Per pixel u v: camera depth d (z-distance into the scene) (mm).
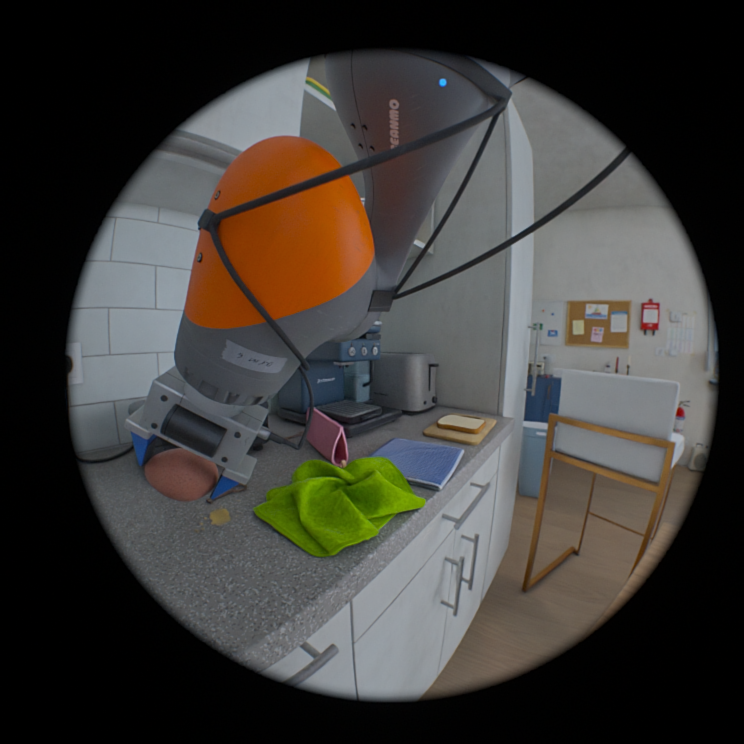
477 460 586
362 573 289
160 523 319
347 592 271
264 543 308
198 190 513
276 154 151
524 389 1166
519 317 984
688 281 2225
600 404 946
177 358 207
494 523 975
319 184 122
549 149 1836
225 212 146
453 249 946
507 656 872
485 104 171
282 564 279
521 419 1191
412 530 374
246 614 213
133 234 525
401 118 168
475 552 652
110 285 504
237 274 163
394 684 473
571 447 1042
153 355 594
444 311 986
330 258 179
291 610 224
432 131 172
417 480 455
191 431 232
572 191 2395
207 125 349
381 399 930
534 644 908
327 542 303
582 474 2369
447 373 1000
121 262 516
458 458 537
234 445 258
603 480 2236
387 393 914
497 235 857
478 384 939
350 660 346
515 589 1211
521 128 926
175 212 591
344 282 196
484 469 778
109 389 523
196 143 362
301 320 197
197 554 277
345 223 177
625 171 1882
